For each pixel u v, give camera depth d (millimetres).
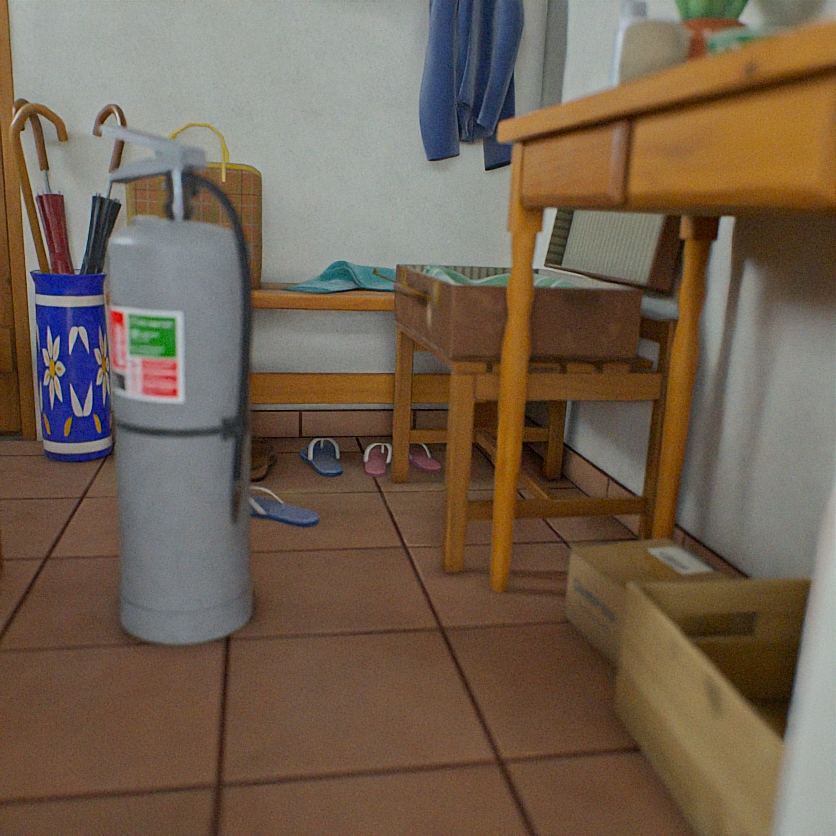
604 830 916
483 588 1499
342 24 2187
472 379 1468
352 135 2259
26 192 1914
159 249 1119
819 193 628
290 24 2161
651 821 933
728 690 854
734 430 1437
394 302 2009
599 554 1354
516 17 2094
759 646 1144
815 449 1236
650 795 975
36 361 2234
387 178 2306
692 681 928
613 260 1753
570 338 1503
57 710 1086
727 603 1120
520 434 1419
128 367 1175
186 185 1179
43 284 2009
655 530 1534
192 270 1134
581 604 1347
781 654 1153
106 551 1584
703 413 1532
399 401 2006
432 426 2500
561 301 1482
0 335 2200
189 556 1230
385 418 2464
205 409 1188
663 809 953
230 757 1008
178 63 2130
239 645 1266
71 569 1501
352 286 2170
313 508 1861
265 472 2057
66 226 2116
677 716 963
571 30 2120
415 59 2245
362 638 1304
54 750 1007
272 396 2171
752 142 701
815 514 1237
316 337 2372
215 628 1274
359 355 2411
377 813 926
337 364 2404
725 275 1460
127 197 1940
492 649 1288
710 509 1512
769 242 1339
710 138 763
